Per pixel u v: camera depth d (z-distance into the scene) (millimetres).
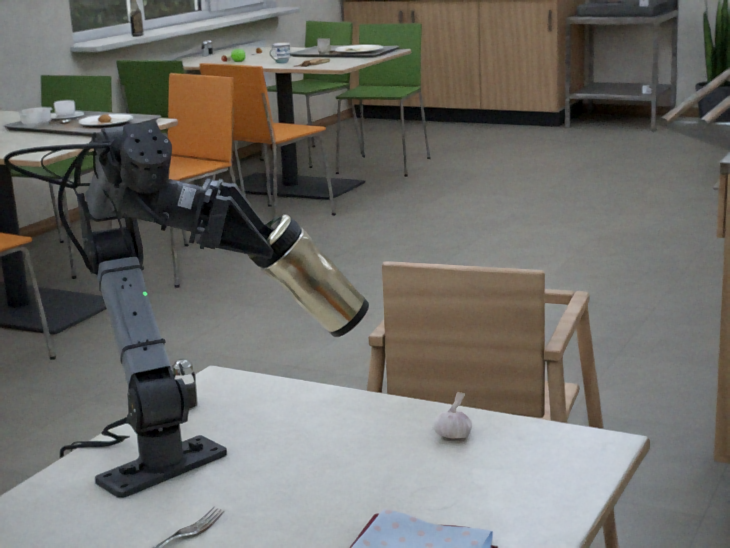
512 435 1777
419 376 2164
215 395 1978
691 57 8014
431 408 1886
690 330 4208
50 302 4805
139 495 1650
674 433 3418
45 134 4462
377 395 1946
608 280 4794
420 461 1709
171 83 5309
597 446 1728
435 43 8188
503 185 6461
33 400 3878
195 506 1611
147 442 1681
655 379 3802
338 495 1622
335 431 1820
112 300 1718
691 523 2929
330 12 8331
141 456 1698
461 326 2104
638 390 3724
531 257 5149
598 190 6251
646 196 6080
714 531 2888
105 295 1737
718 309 4403
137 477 1680
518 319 2063
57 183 1723
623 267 4950
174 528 1556
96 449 1799
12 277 4731
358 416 1869
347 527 1538
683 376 3814
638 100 7705
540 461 1691
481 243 5395
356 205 6187
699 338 4129
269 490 1646
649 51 8133
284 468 1708
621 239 5350
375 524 1489
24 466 3412
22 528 1576
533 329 2060
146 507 1615
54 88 5457
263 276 5068
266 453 1758
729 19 7585
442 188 6461
